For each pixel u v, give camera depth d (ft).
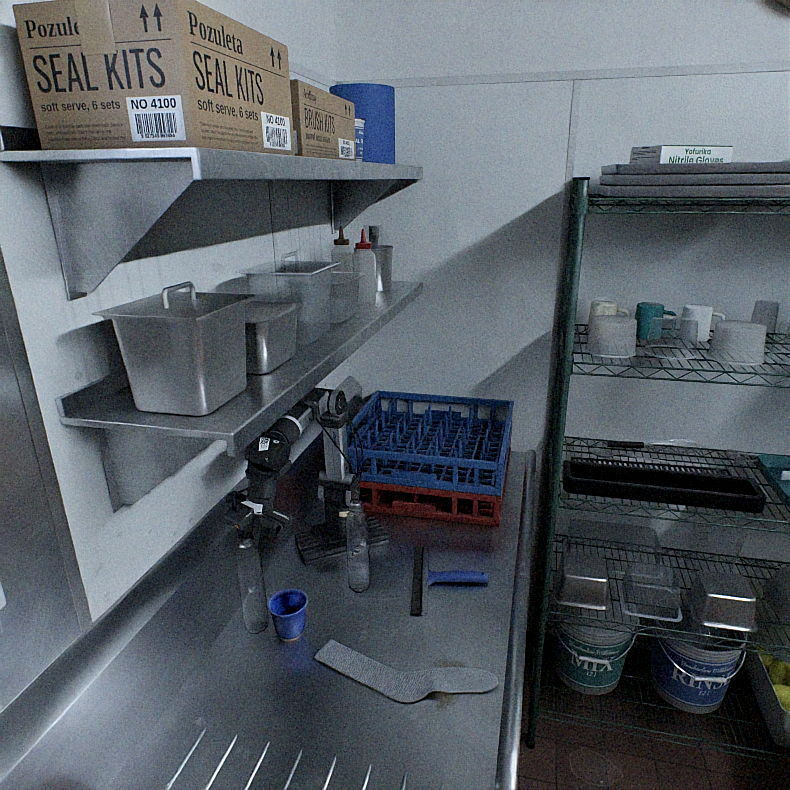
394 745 3.332
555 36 5.413
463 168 5.992
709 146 4.719
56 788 2.751
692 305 5.557
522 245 6.119
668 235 5.768
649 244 5.836
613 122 5.544
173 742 3.359
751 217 5.551
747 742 6.586
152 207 2.596
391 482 5.507
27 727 2.627
